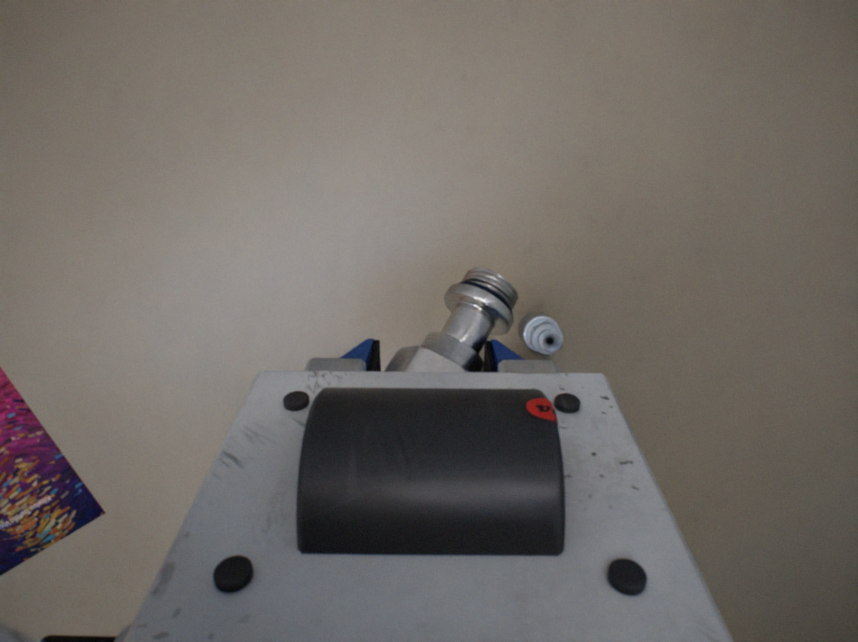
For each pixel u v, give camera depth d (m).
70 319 0.387
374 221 0.382
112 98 0.368
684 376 0.400
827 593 0.426
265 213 0.380
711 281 0.391
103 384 0.394
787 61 0.372
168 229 0.380
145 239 0.381
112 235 0.380
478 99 0.372
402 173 0.378
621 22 0.367
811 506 0.416
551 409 0.105
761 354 0.399
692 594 0.089
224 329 0.390
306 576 0.092
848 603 0.427
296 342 0.392
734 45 0.370
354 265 0.386
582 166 0.379
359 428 0.101
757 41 0.370
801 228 0.388
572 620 0.085
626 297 0.392
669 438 0.406
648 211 0.384
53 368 0.392
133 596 0.416
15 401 0.394
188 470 0.403
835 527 0.418
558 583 0.091
